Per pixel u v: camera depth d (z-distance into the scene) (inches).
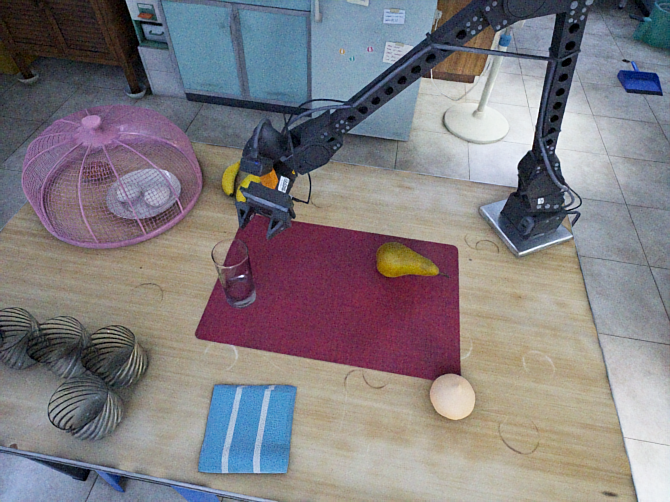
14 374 29.10
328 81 82.81
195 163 39.90
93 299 33.01
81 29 89.93
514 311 33.90
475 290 35.01
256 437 26.85
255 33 83.84
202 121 96.32
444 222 39.66
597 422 28.69
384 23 72.67
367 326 32.45
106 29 88.82
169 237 37.19
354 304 33.62
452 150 93.46
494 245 38.15
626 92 111.75
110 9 86.50
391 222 39.39
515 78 113.90
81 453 26.21
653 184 89.10
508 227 38.65
